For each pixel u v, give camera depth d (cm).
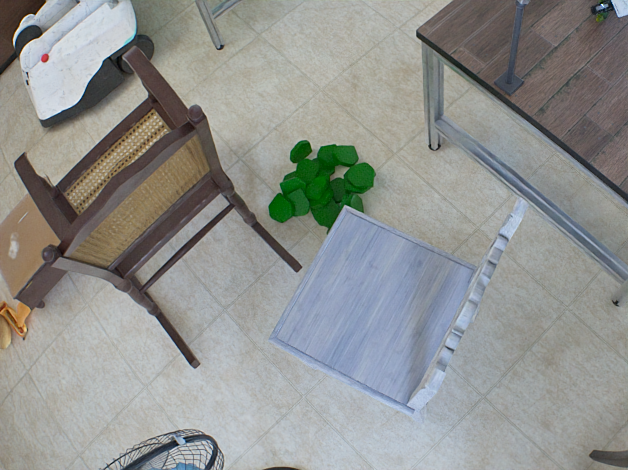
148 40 261.2
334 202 238.1
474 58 187.1
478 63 186.5
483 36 190.2
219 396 218.5
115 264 181.0
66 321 226.9
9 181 250.4
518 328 228.9
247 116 260.9
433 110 226.6
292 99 263.8
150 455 98.5
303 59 271.4
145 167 136.5
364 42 274.5
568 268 237.2
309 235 241.6
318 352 182.2
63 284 232.7
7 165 253.6
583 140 177.2
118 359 222.2
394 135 257.4
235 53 273.2
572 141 177.1
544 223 243.8
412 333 184.6
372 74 268.2
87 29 234.9
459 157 253.8
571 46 189.2
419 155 254.1
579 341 227.1
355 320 185.9
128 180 133.5
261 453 211.3
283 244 240.2
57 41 234.2
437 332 184.7
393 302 187.9
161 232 198.8
